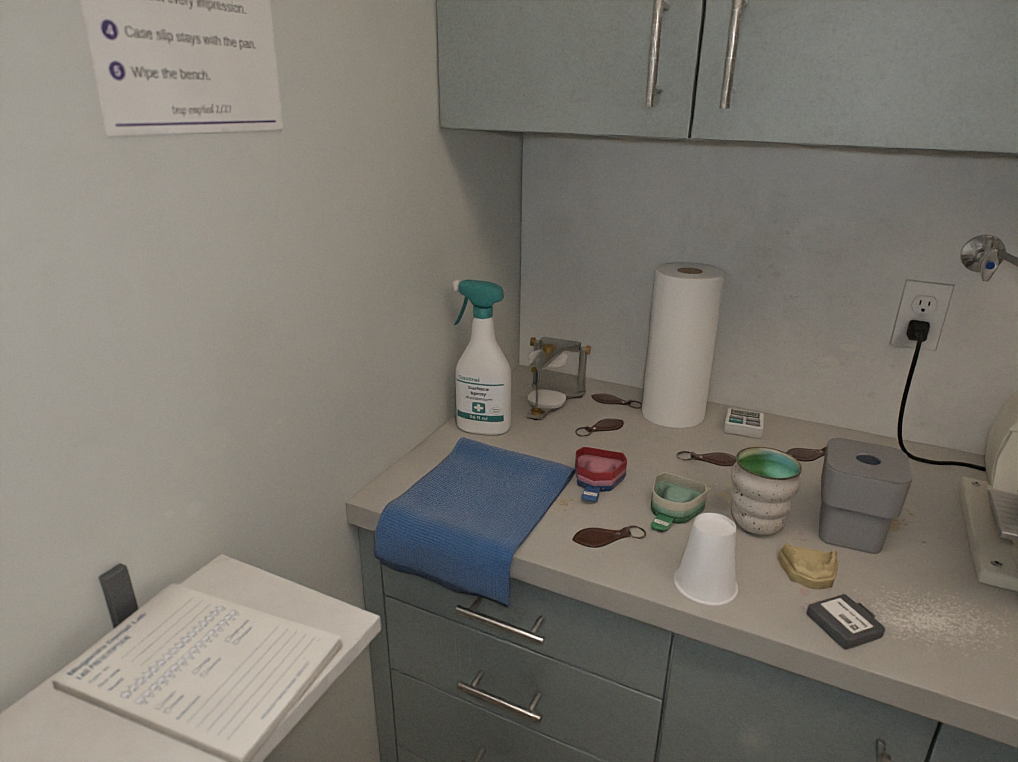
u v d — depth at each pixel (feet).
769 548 3.048
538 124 3.241
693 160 3.943
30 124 1.779
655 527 3.126
